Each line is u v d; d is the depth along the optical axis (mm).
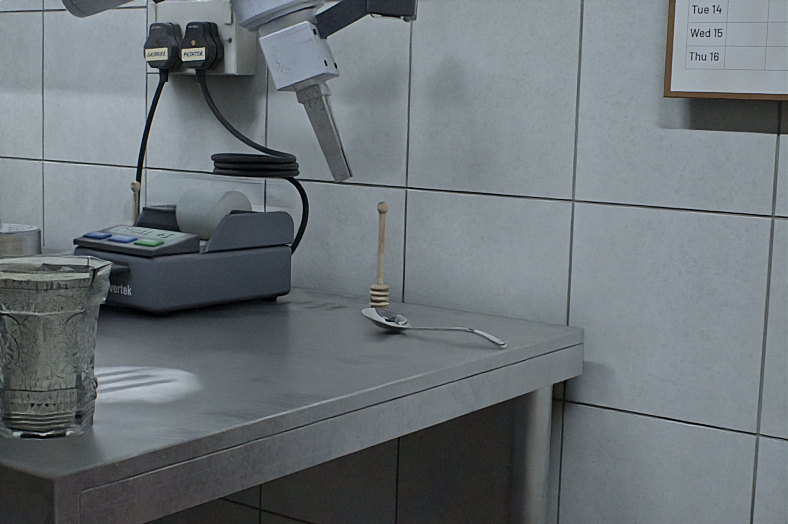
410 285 1348
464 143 1293
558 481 1263
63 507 696
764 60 1084
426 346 1094
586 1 1199
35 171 1696
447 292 1321
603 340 1220
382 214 1257
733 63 1100
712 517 1168
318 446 882
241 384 926
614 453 1223
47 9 1655
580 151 1217
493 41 1263
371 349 1073
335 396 898
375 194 1365
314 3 1215
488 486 1312
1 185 1742
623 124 1188
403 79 1331
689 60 1124
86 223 1644
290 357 1029
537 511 1204
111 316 1194
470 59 1280
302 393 904
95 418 815
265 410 851
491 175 1278
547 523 1274
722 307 1146
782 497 1127
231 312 1237
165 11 1478
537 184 1247
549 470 1267
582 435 1242
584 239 1222
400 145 1340
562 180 1231
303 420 865
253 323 1180
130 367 972
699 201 1150
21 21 1688
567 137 1224
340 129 1386
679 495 1186
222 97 1484
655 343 1188
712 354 1155
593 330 1225
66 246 1672
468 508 1329
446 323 1212
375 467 1397
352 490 1419
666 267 1175
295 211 1433
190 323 1170
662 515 1198
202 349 1051
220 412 841
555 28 1221
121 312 1218
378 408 937
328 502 1442
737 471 1150
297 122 1420
